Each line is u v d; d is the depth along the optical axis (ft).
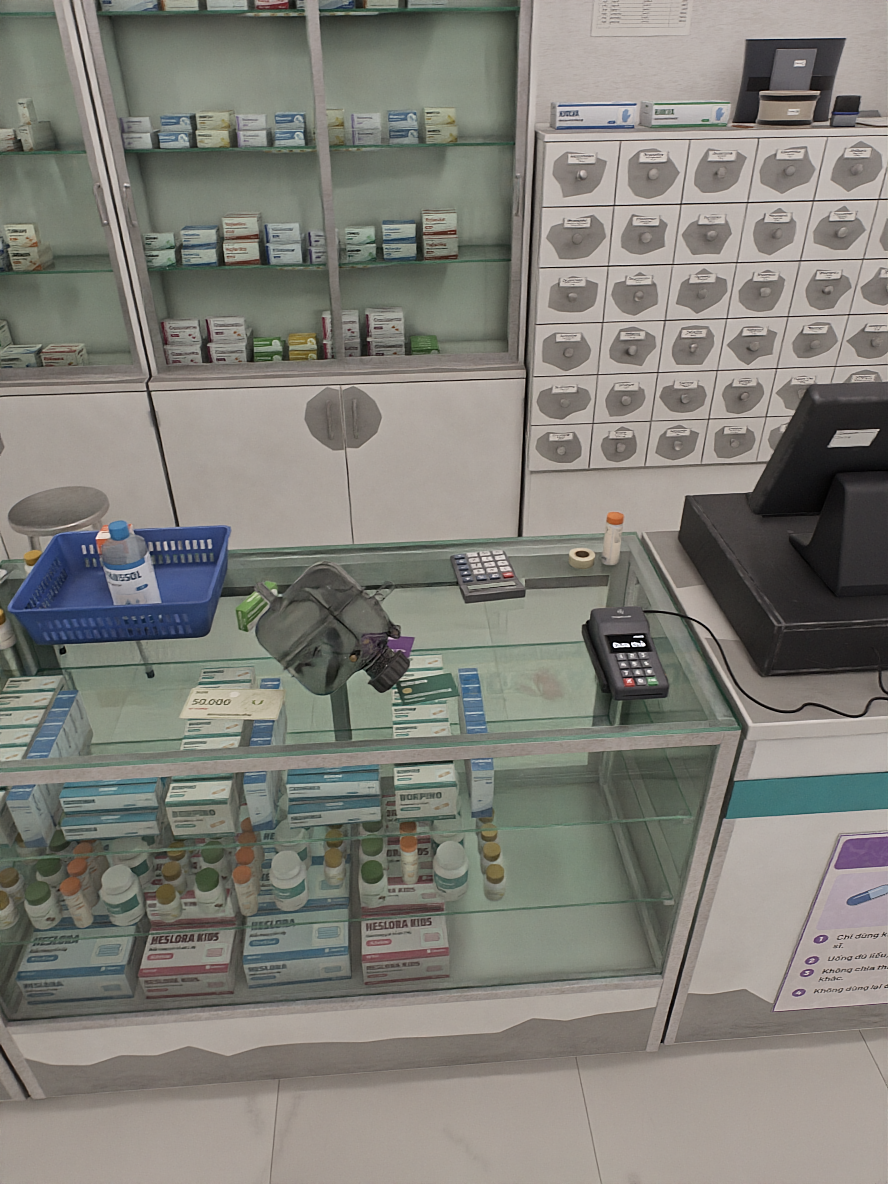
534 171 7.850
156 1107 5.230
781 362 8.608
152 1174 4.918
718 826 4.168
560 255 7.862
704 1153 4.978
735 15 8.048
